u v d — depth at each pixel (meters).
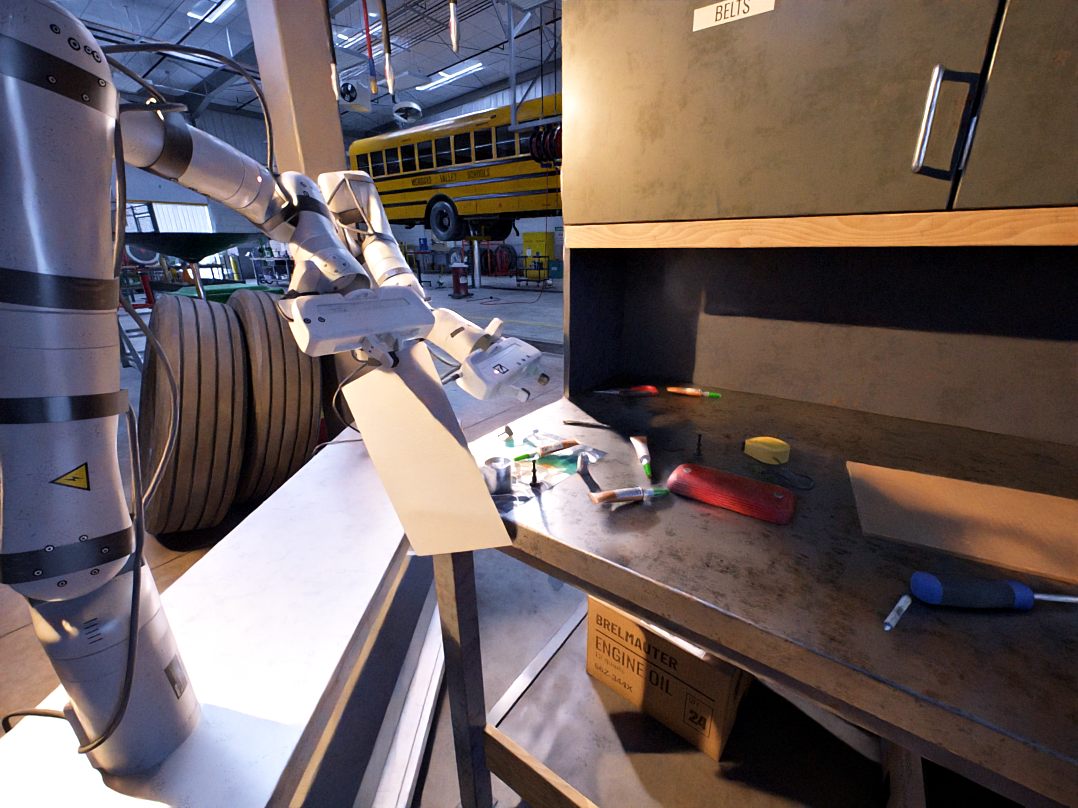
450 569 0.781
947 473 0.728
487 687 1.313
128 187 15.045
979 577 0.466
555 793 0.847
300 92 1.842
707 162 0.771
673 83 0.768
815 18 0.640
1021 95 0.551
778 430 0.902
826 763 0.916
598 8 0.804
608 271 1.150
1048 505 0.625
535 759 0.888
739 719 1.003
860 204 0.668
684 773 0.902
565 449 0.827
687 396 1.107
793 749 0.942
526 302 9.866
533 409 3.517
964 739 0.364
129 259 8.565
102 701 0.467
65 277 0.373
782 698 1.048
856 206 0.671
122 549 0.440
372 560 0.838
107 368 0.416
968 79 0.572
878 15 0.603
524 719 1.008
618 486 0.701
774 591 0.487
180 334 1.694
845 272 0.945
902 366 0.932
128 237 2.285
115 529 0.434
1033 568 0.506
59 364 0.382
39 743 0.534
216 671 0.622
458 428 0.600
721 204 0.776
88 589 0.428
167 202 15.919
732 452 0.810
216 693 0.591
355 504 1.020
